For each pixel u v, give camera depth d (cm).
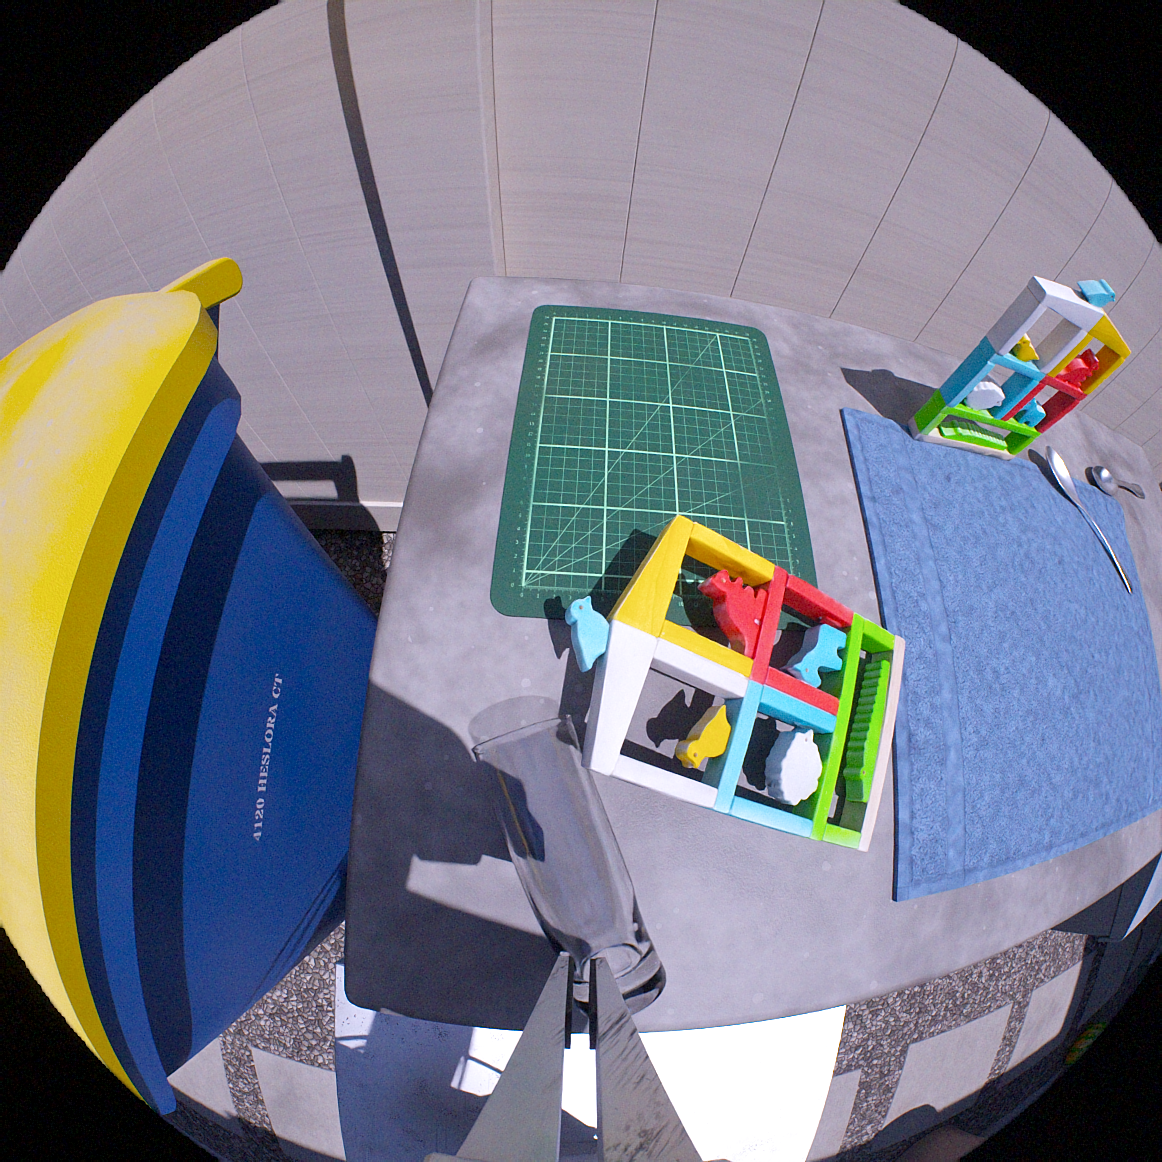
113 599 20.1
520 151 38.0
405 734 26.0
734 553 25.5
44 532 15.2
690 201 43.0
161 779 25.5
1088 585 32.8
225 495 32.6
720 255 49.4
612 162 39.2
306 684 50.0
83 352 17.7
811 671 25.5
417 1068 26.5
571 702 27.3
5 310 31.1
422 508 31.1
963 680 28.7
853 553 32.0
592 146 37.5
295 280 51.4
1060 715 28.1
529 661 28.0
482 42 23.8
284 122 29.8
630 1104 7.4
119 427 19.0
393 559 29.9
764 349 38.5
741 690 23.5
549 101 32.6
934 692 28.3
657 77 29.5
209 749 31.7
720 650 23.7
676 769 26.3
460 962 21.7
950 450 36.3
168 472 23.9
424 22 20.2
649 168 39.6
